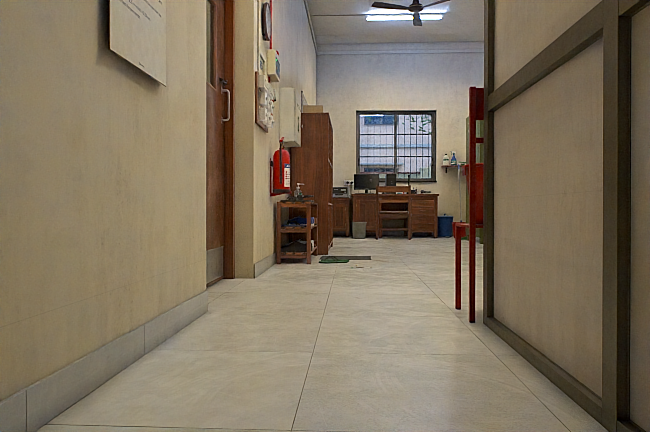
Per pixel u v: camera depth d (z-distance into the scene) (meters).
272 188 4.346
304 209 5.405
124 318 1.526
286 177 4.185
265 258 3.945
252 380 1.410
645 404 0.996
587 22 1.190
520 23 1.742
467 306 2.504
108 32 1.423
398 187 8.161
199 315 2.242
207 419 1.147
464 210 9.393
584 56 1.260
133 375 1.451
